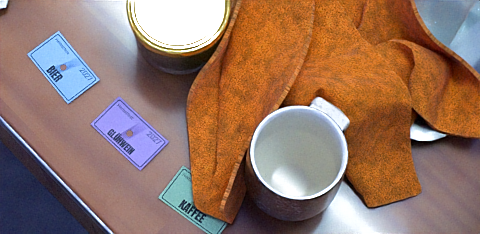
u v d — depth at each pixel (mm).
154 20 864
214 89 912
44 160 902
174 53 856
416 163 896
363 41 897
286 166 890
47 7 948
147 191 891
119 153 902
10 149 1841
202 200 877
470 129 880
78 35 938
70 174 897
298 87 863
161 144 903
